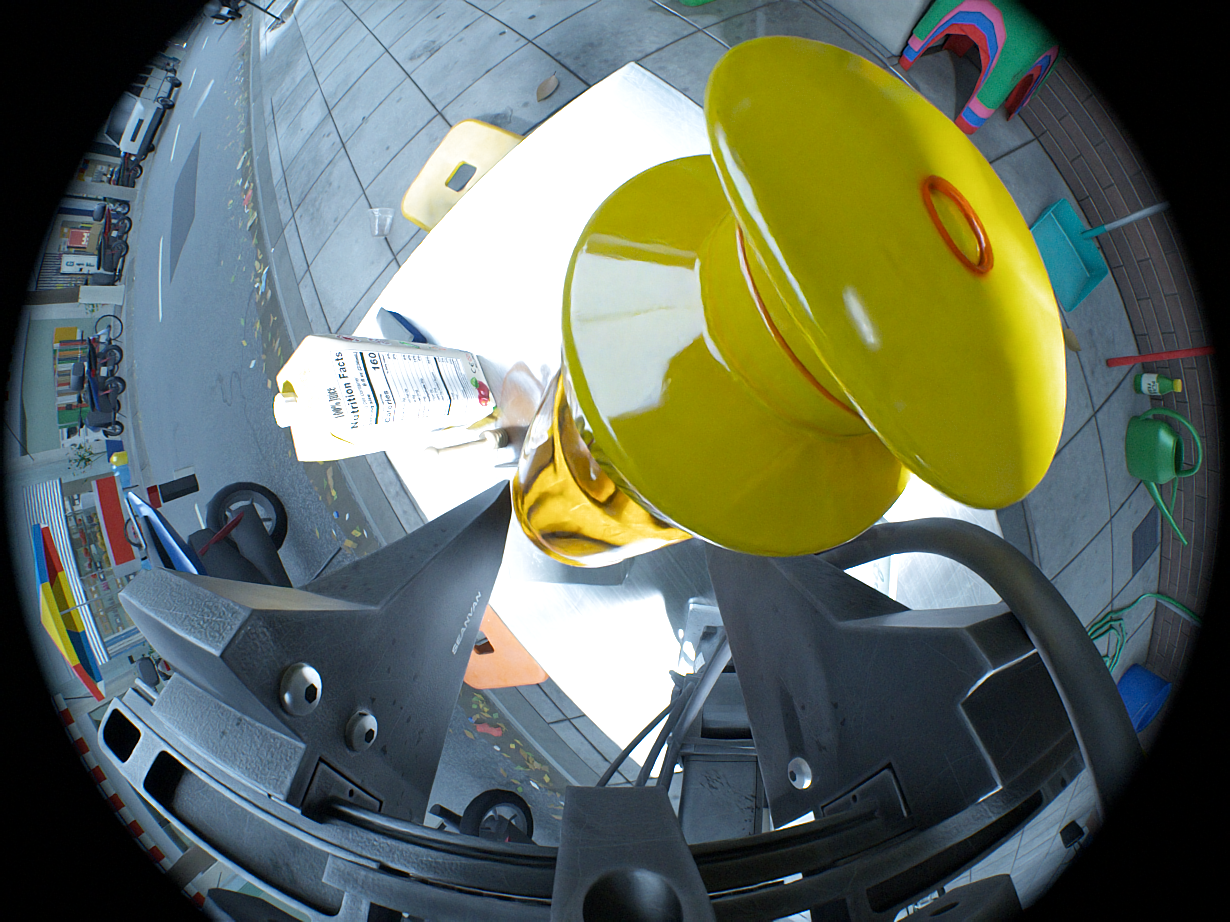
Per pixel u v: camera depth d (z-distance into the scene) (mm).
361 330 393
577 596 375
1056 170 408
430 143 892
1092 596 571
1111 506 526
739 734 201
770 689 61
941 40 398
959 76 442
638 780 159
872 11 406
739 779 171
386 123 916
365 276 1024
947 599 278
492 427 366
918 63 479
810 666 50
